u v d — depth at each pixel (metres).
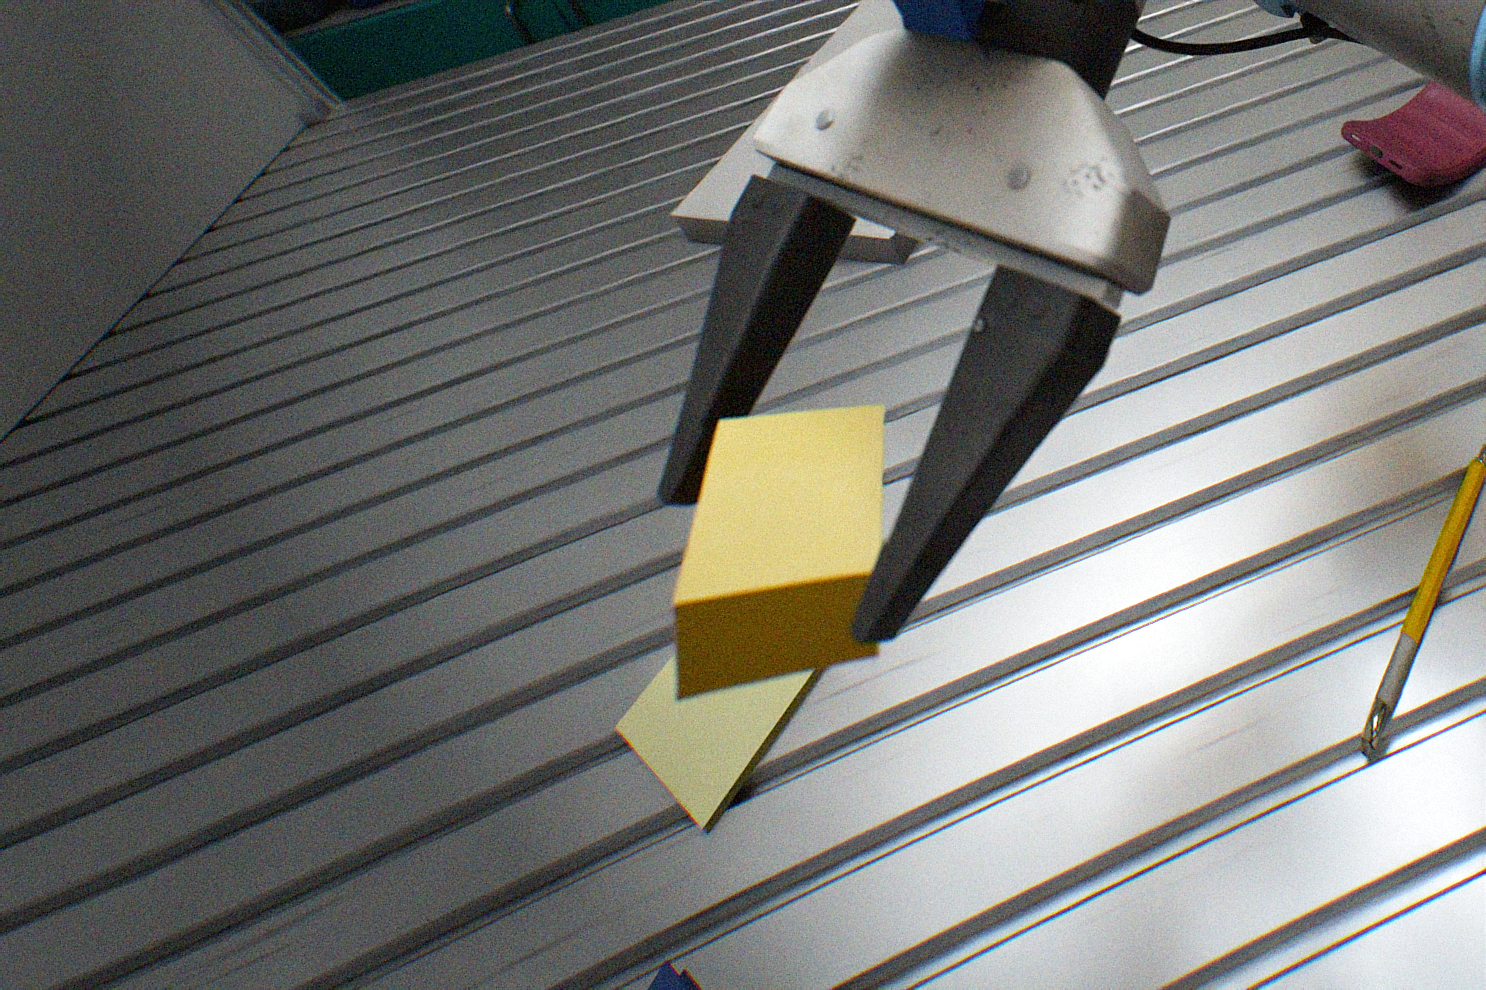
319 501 0.585
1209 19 0.830
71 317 0.754
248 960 0.401
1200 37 0.810
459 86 1.014
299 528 0.577
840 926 0.364
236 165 0.919
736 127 0.839
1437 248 0.572
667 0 1.383
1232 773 0.376
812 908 0.370
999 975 0.343
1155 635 0.423
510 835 0.414
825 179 0.254
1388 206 0.608
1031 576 0.467
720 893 0.380
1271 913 0.341
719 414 0.228
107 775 0.477
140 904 0.427
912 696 0.422
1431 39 0.262
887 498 0.505
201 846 0.452
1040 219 0.204
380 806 0.436
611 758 0.429
